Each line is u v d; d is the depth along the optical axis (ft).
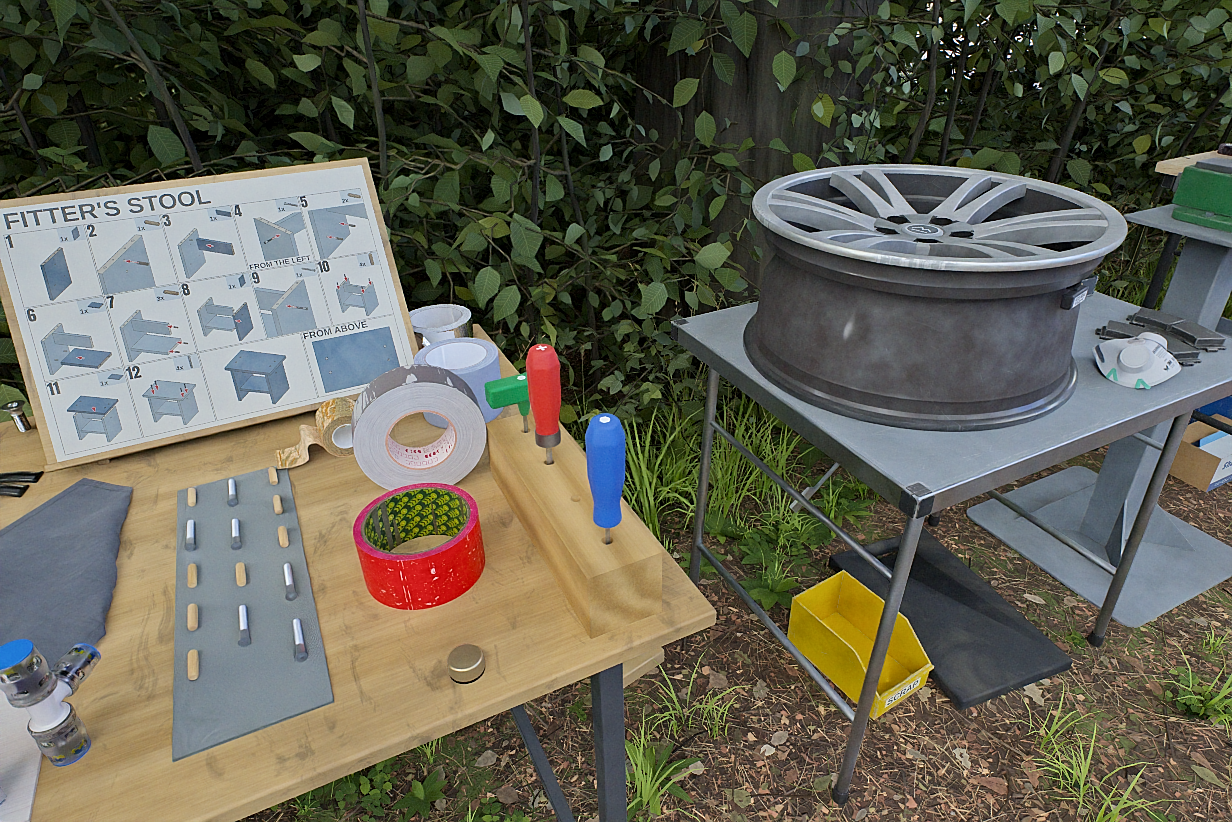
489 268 4.748
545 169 5.952
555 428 2.412
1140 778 4.366
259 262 3.160
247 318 3.128
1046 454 3.254
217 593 2.315
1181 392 3.631
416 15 8.731
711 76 6.431
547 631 2.165
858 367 3.436
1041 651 5.060
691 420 6.945
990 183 4.170
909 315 3.291
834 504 6.375
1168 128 9.789
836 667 4.918
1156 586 5.650
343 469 2.891
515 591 2.306
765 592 5.653
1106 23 7.428
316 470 2.889
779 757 4.538
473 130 5.287
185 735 1.886
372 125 9.774
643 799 4.235
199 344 3.056
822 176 4.298
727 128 6.626
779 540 5.997
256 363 3.128
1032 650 5.069
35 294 2.867
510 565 2.407
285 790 1.782
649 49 6.864
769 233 3.678
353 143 9.471
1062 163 9.136
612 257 5.110
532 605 2.254
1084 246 3.127
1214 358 3.923
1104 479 5.884
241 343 3.113
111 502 2.707
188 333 3.045
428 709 1.947
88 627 2.178
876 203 4.016
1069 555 5.961
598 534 2.175
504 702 1.985
